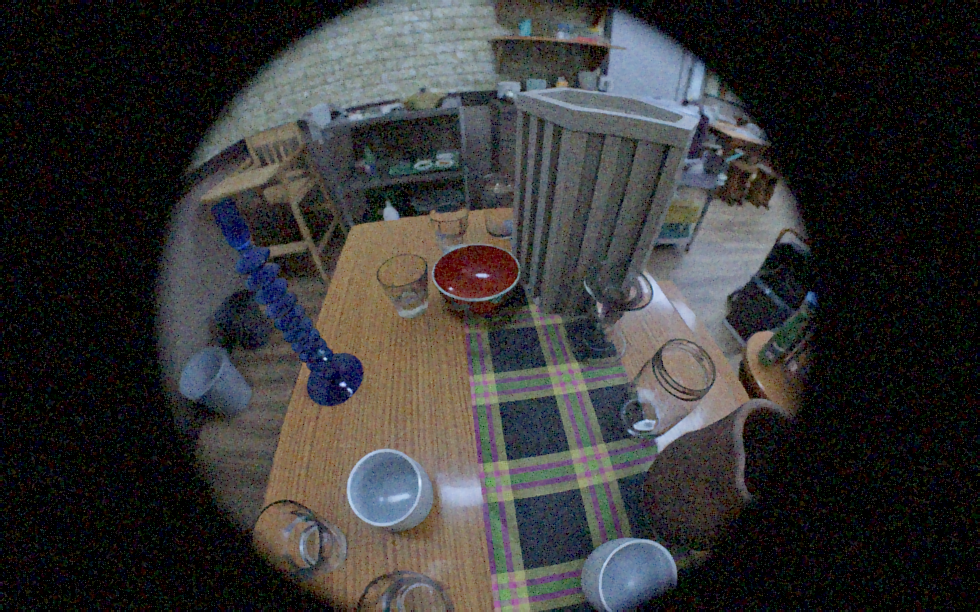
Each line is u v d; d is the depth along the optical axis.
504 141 1.414
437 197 1.886
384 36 1.211
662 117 0.352
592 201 0.337
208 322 1.211
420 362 0.442
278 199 1.393
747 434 0.219
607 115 0.259
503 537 0.276
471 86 1.494
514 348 0.454
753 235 2.046
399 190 1.939
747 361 0.730
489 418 0.377
